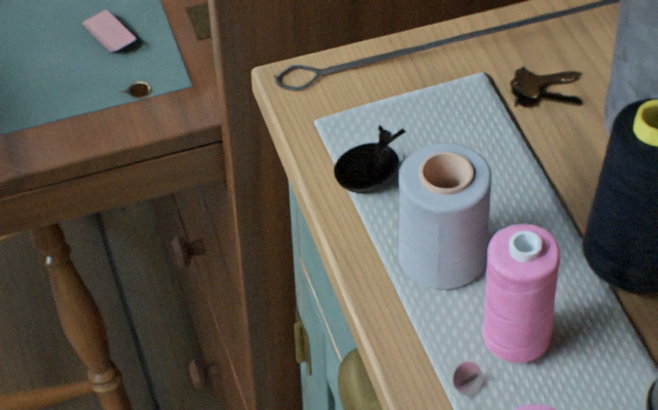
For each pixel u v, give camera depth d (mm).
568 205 1217
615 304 1158
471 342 1144
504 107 1272
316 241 1222
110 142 1444
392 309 1165
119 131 1451
